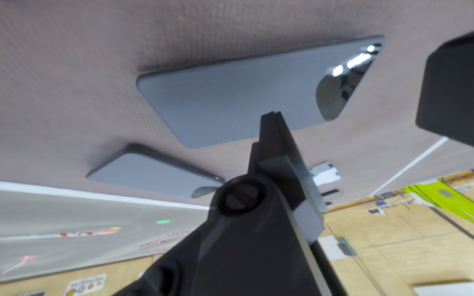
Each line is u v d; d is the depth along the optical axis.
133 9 0.057
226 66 0.069
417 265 6.824
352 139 0.187
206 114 0.091
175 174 0.147
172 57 0.073
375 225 8.258
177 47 0.070
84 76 0.072
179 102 0.080
